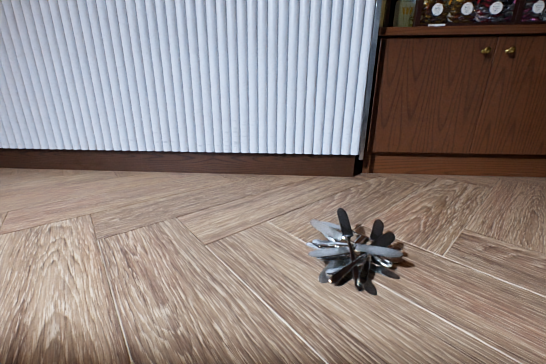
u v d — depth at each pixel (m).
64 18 0.875
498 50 0.856
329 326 0.314
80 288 0.377
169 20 0.851
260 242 0.507
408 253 0.472
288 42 0.852
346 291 0.373
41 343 0.289
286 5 0.814
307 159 0.981
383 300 0.356
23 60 0.934
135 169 1.051
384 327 0.313
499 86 0.888
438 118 0.936
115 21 0.869
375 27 0.808
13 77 0.962
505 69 0.871
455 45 0.862
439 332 0.306
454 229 0.566
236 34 0.857
